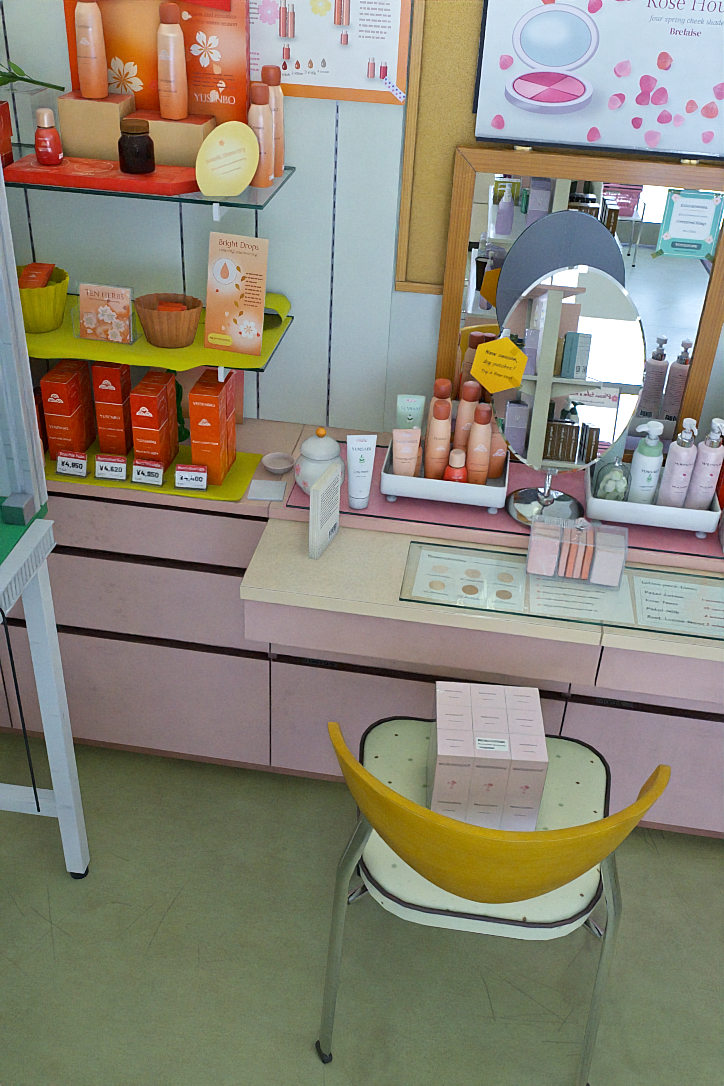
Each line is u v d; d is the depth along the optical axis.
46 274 2.012
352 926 2.092
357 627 1.854
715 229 1.909
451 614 1.776
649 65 1.796
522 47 1.811
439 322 2.126
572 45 1.797
